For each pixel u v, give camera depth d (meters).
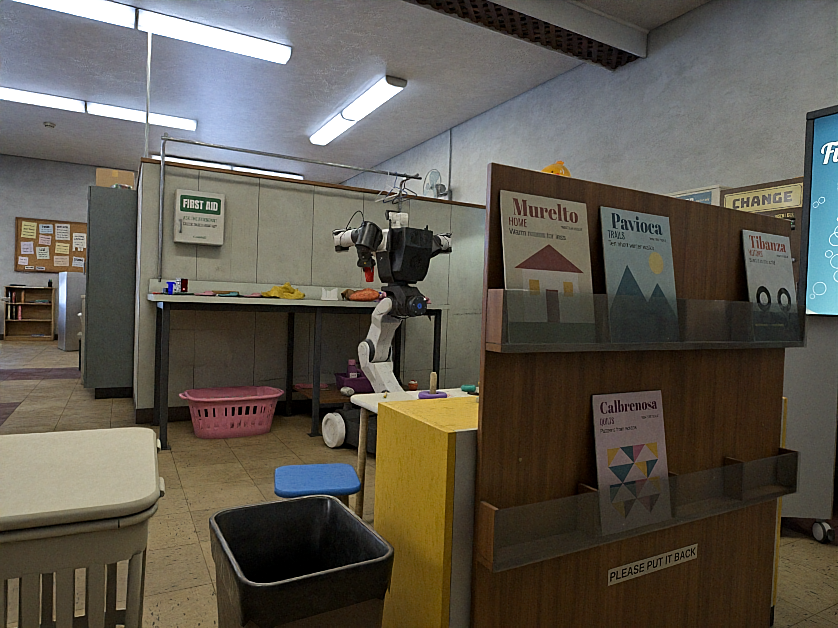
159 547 1.850
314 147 7.931
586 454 1.101
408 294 3.032
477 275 4.850
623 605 1.172
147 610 1.478
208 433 3.262
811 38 3.240
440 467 0.980
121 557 0.698
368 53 4.844
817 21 3.212
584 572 1.111
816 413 2.066
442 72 5.192
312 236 4.117
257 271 3.927
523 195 0.993
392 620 1.137
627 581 1.175
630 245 1.118
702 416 1.280
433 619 0.991
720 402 1.312
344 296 3.914
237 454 2.977
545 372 1.040
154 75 5.483
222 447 3.104
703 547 1.301
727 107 3.695
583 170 4.852
